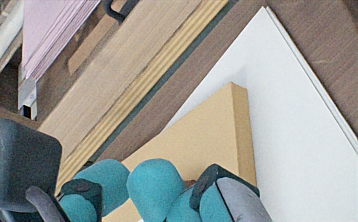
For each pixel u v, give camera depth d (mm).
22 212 149
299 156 704
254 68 819
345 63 710
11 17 3335
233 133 761
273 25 818
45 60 1382
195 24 1010
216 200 223
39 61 1370
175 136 855
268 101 776
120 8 1207
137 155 913
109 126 1124
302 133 713
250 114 793
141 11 982
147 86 1078
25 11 1526
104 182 286
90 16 1304
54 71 1354
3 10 3555
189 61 959
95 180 285
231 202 214
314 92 720
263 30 831
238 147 751
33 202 138
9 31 3364
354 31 716
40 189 140
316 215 657
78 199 271
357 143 651
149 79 1069
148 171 261
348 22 728
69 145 1144
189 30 1016
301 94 735
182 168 818
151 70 1057
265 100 781
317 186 669
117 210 904
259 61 816
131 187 264
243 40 857
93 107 1094
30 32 1447
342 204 636
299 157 704
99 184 284
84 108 1092
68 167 1174
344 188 641
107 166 294
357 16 746
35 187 140
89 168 292
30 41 1427
